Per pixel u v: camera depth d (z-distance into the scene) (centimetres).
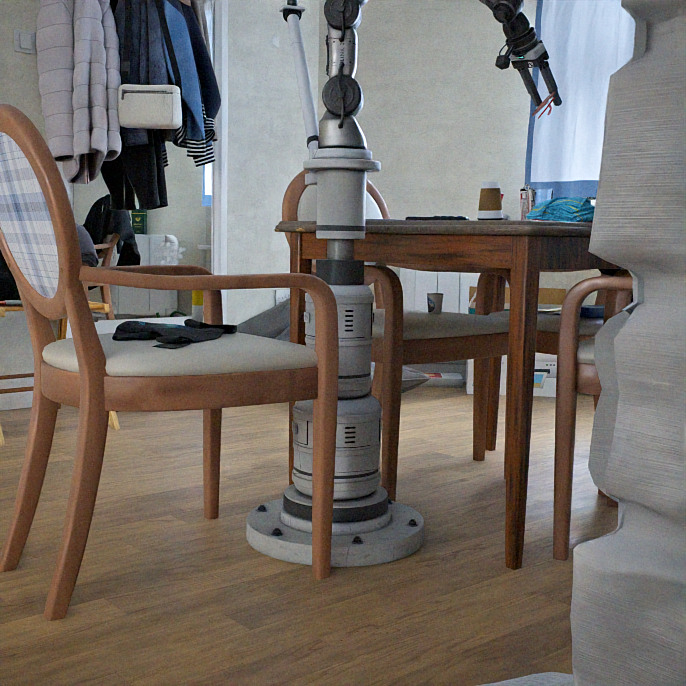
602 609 29.6
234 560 205.5
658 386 28.1
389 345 241.4
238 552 210.8
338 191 208.4
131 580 192.6
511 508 202.0
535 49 208.1
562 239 202.7
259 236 445.8
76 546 173.4
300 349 190.2
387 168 461.8
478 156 458.2
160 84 372.4
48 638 164.4
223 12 418.7
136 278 168.8
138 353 176.7
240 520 234.4
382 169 462.1
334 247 212.6
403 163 461.0
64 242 162.1
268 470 284.8
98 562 202.7
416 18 453.0
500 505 252.0
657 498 28.0
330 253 213.4
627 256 28.4
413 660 158.5
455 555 211.5
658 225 27.4
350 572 199.5
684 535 28.2
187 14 389.9
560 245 202.5
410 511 228.5
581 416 382.3
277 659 157.9
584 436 343.2
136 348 181.0
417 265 296.6
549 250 200.3
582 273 437.3
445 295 457.0
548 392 429.1
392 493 246.8
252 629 169.7
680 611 27.7
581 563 30.1
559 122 430.6
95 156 369.2
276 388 185.1
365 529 211.3
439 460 301.8
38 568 198.4
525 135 455.5
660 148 27.4
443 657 159.8
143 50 374.0
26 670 152.3
